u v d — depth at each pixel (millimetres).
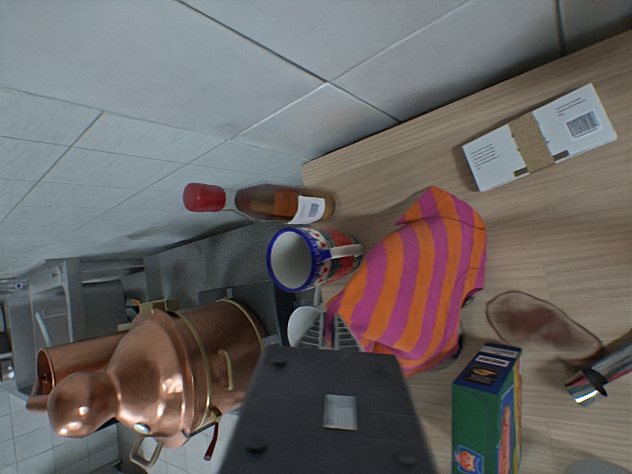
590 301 336
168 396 672
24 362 1976
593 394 314
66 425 600
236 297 947
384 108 446
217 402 742
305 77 344
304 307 717
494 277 389
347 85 373
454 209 395
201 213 897
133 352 697
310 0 245
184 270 1289
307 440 106
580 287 341
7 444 2733
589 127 319
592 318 335
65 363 934
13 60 256
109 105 337
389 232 470
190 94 341
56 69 274
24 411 2853
